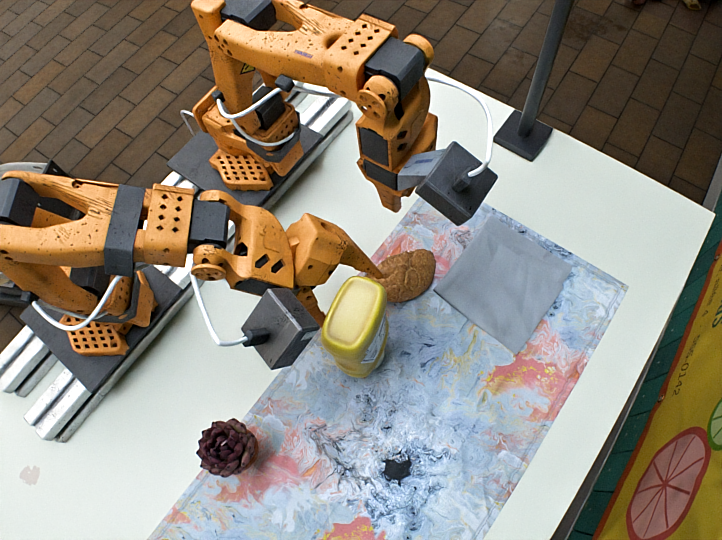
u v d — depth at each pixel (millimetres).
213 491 481
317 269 375
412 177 341
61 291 359
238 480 483
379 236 586
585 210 578
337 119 628
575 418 482
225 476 424
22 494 491
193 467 493
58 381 500
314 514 465
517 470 466
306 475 481
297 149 533
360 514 462
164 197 333
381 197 423
